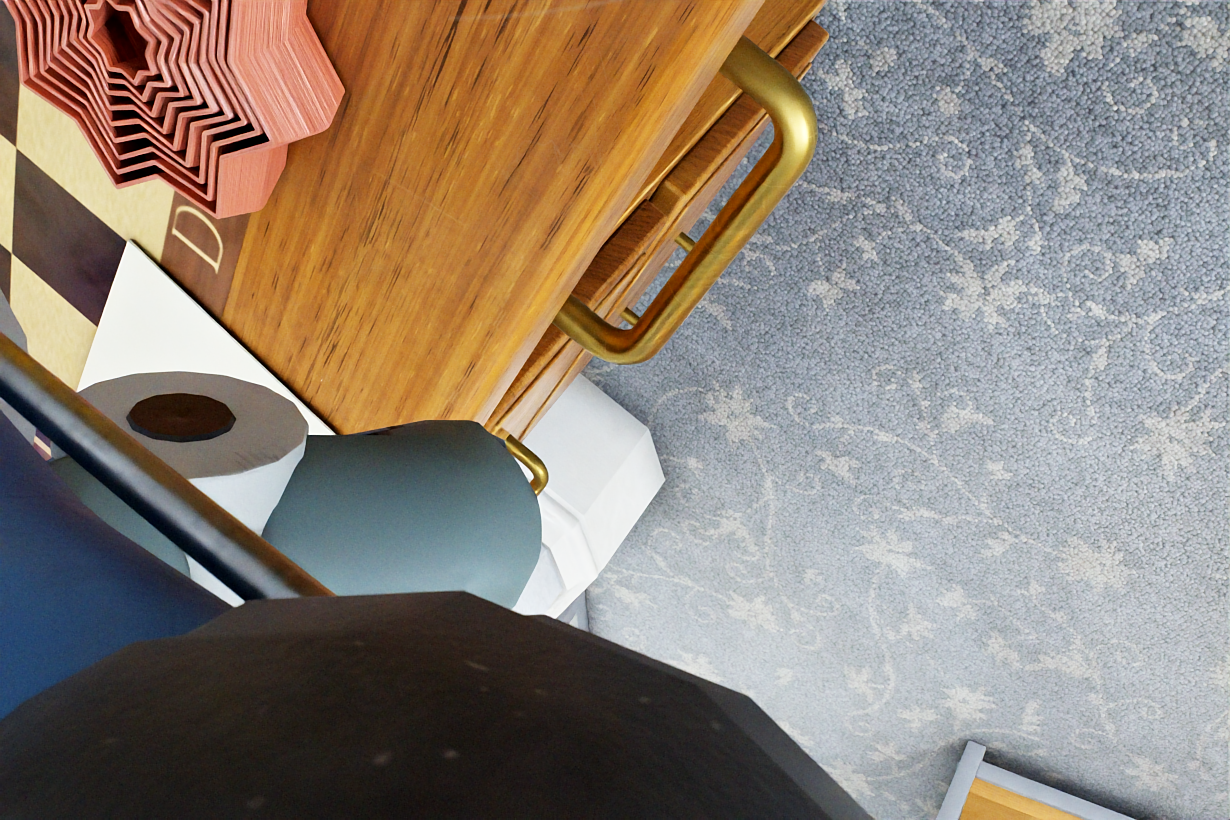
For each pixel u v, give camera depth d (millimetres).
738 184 1136
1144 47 866
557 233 224
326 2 216
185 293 296
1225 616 1152
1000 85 945
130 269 302
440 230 239
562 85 202
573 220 221
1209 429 1036
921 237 1071
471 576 124
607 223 232
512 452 780
